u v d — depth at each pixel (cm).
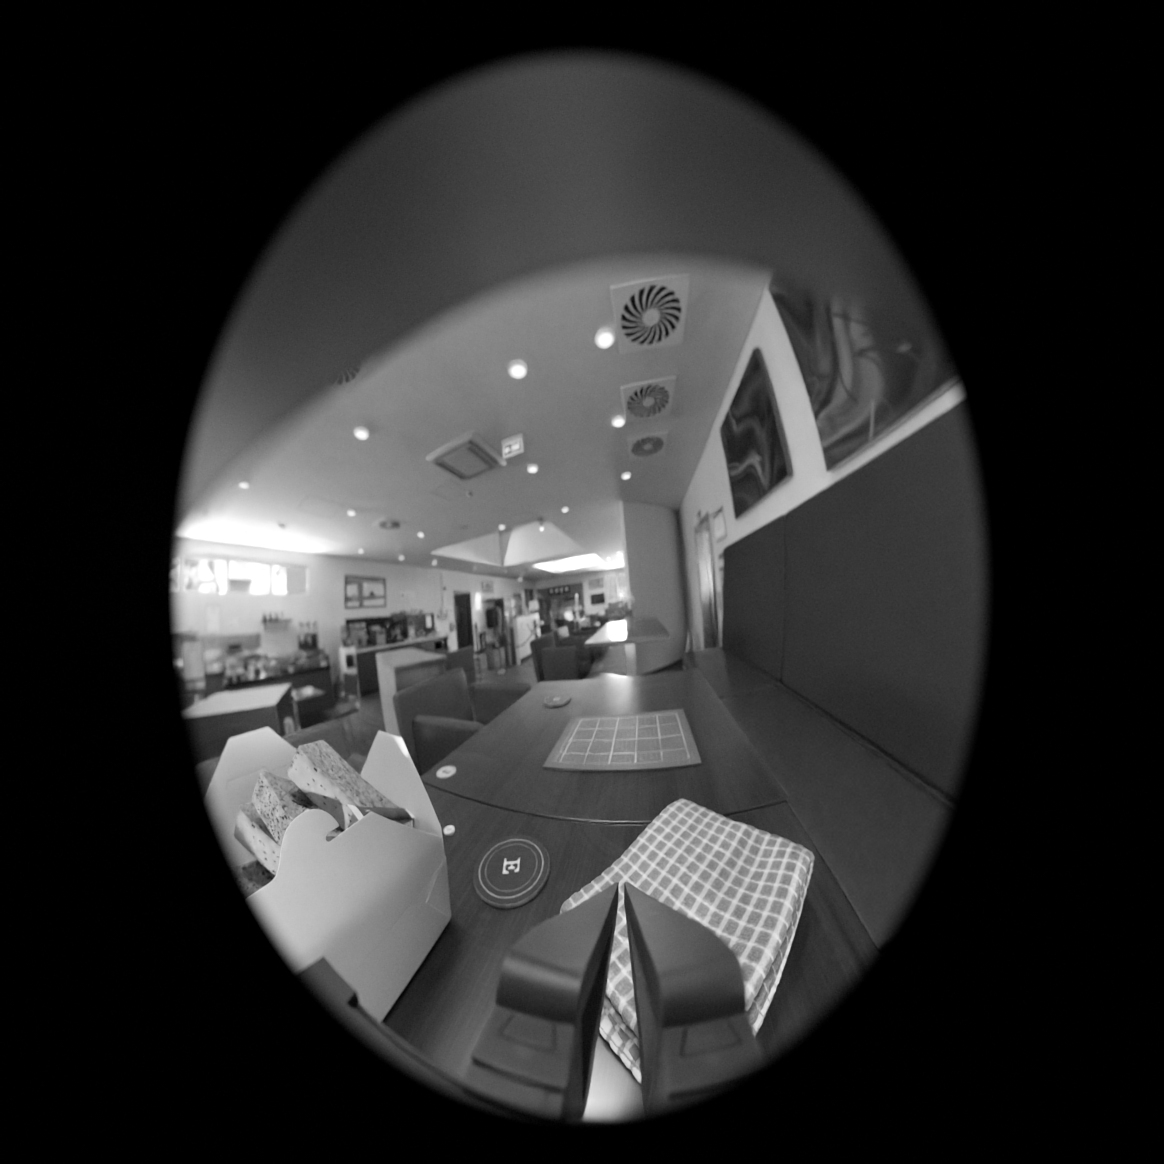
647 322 138.0
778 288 84.4
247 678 138.4
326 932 5.3
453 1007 8.6
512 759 46.5
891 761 41.2
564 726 59.7
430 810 18.1
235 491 129.7
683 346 156.8
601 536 734.6
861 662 63.4
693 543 444.8
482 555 859.5
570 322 137.0
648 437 278.1
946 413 20.7
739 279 100.1
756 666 167.6
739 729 42.5
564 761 44.4
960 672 20.5
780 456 128.9
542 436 256.8
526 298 116.5
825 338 65.7
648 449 302.6
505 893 19.1
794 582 119.8
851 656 69.7
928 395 26.3
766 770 29.5
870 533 60.0
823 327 64.5
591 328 142.9
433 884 14.6
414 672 155.2
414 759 77.9
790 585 124.4
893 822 26.3
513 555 971.6
